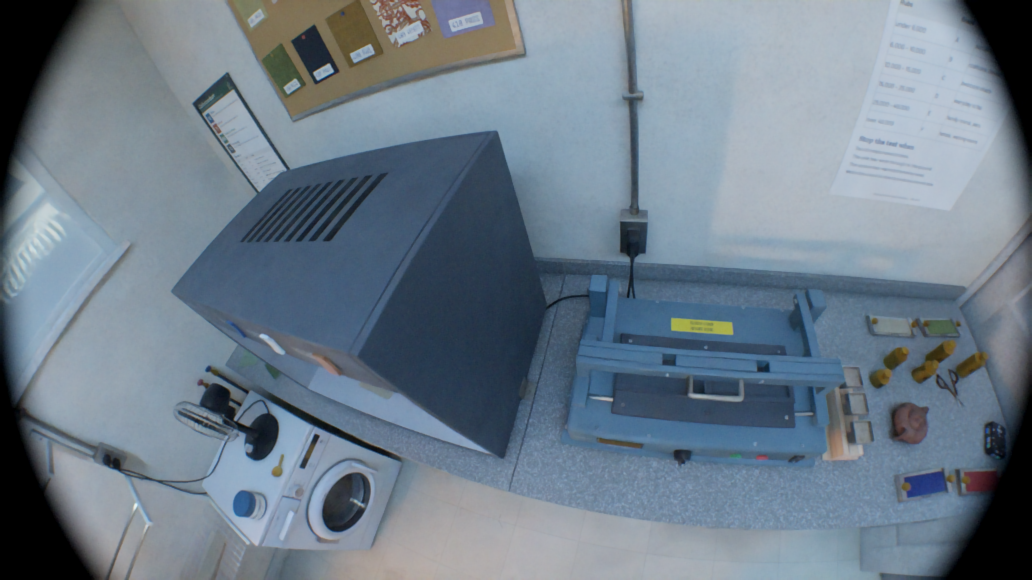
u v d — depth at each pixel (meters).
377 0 0.503
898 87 0.338
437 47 0.573
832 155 0.501
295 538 0.895
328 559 1.255
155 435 0.793
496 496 1.393
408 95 0.692
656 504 0.565
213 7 0.528
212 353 1.077
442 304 0.437
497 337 0.626
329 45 0.599
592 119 0.638
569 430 0.630
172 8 0.519
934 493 0.332
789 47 0.394
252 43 0.607
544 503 1.330
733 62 0.456
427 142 0.606
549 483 0.649
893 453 0.437
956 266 0.509
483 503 1.381
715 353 0.551
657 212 0.777
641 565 1.050
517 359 0.745
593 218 0.853
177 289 0.525
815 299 0.547
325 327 0.329
